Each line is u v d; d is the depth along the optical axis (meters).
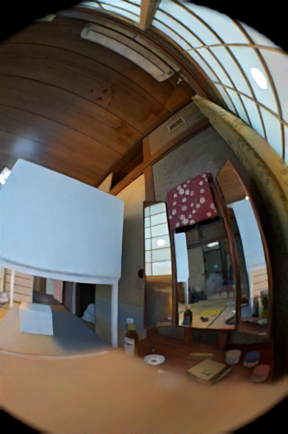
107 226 0.937
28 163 0.631
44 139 1.326
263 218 0.403
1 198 0.477
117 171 1.991
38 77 0.491
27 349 0.334
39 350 0.382
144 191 1.165
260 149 0.243
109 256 0.872
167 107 1.075
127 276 1.028
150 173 1.134
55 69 0.487
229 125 0.361
